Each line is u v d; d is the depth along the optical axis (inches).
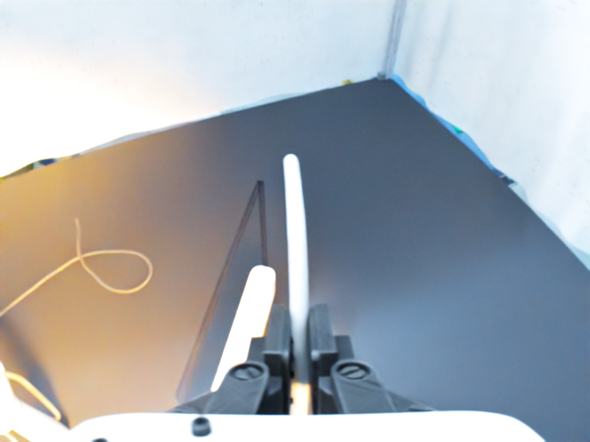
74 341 23.76
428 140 36.49
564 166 27.71
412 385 22.55
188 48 32.75
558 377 22.55
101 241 28.68
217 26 32.73
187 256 28.02
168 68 33.26
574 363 23.07
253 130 36.84
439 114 38.86
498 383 22.49
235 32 33.78
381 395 3.93
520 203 31.77
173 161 34.11
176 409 3.94
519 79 29.29
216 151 34.96
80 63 29.94
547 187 29.65
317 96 40.50
